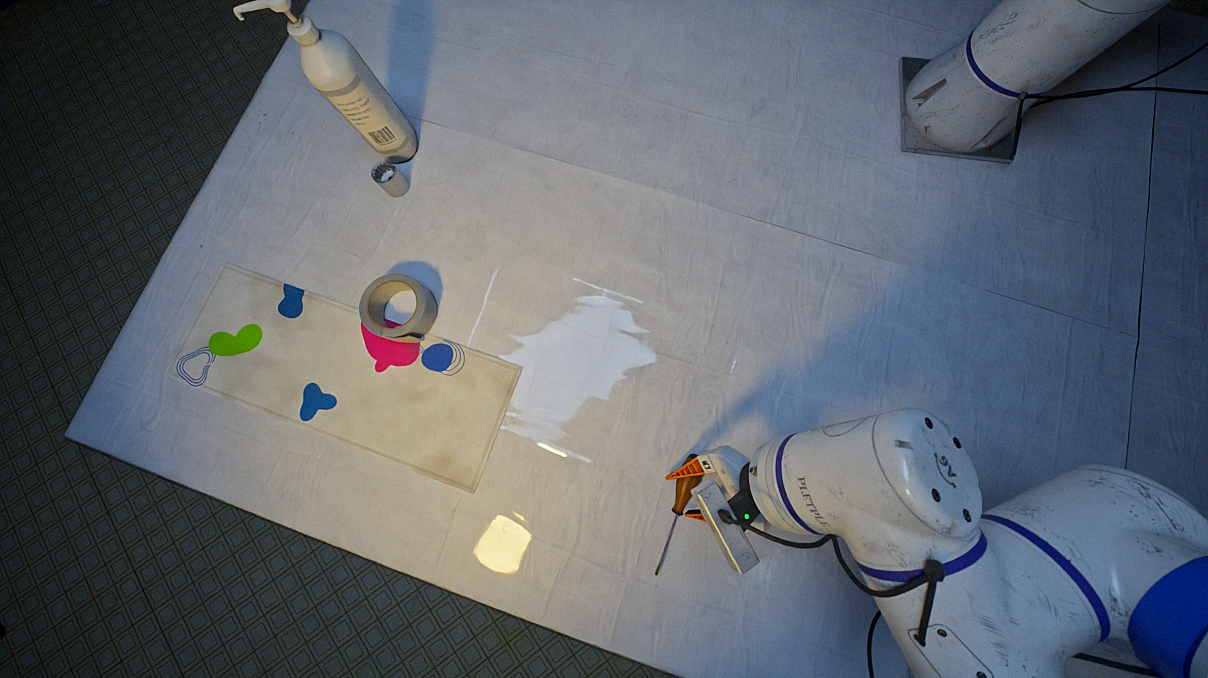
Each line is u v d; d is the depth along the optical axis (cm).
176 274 69.1
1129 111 74.1
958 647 27.4
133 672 122.7
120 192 153.7
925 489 27.4
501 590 59.5
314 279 68.8
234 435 63.9
